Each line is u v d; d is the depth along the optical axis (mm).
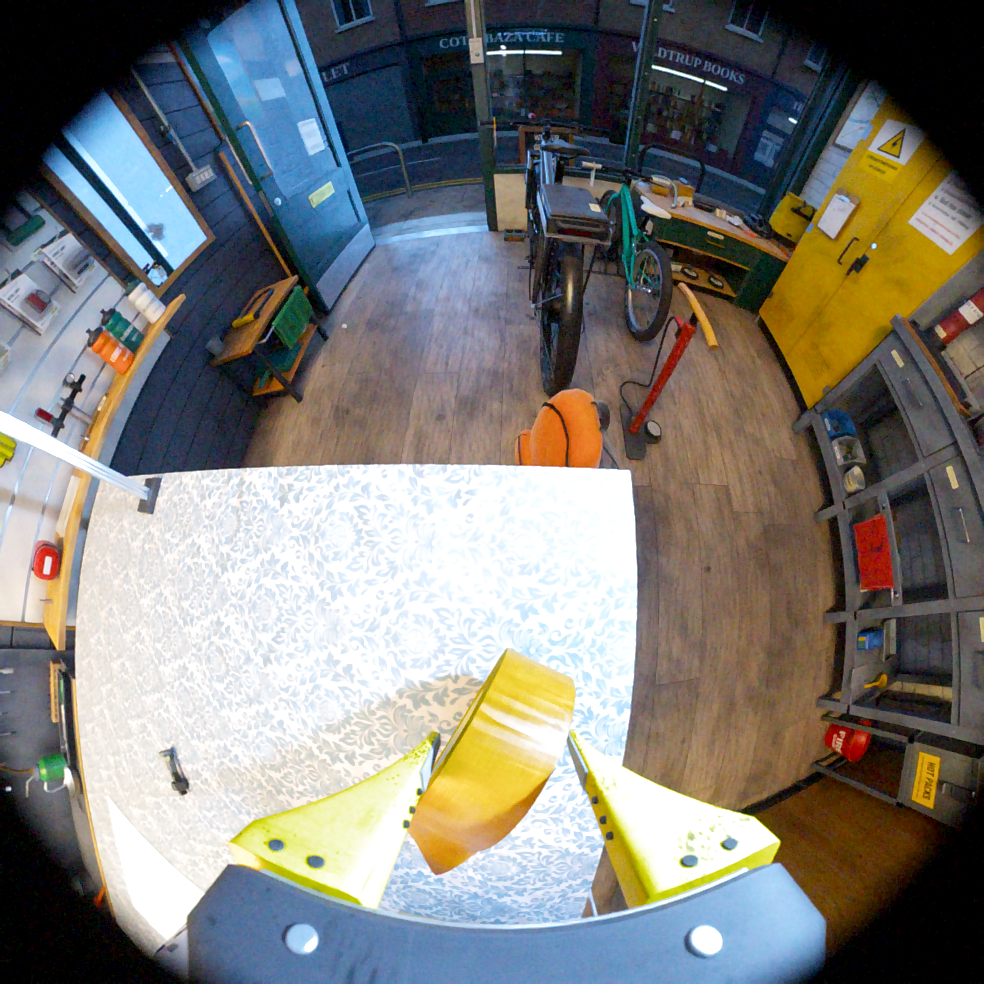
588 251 1634
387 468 282
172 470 826
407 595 247
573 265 650
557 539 253
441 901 135
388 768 88
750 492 1070
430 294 1531
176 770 163
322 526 269
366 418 1281
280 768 192
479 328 1404
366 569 255
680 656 911
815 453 1099
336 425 1285
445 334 1406
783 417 1173
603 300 1445
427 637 235
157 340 604
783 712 750
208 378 957
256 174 568
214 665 228
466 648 231
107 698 192
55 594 221
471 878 150
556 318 884
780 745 693
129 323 398
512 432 1210
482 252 1664
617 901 477
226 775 181
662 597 984
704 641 916
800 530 993
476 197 2099
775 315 1161
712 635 919
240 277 949
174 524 286
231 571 261
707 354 1306
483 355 1344
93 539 300
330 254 1376
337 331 1501
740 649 884
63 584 232
